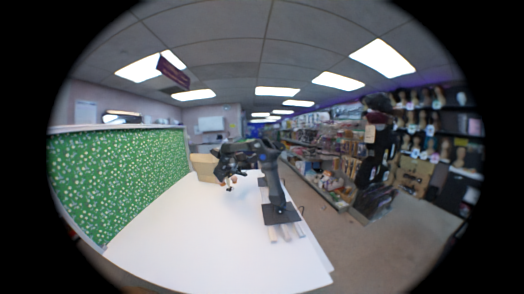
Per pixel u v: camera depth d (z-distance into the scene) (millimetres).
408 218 700
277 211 524
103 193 212
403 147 1484
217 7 279
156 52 638
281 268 239
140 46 404
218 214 558
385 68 900
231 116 4172
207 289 125
